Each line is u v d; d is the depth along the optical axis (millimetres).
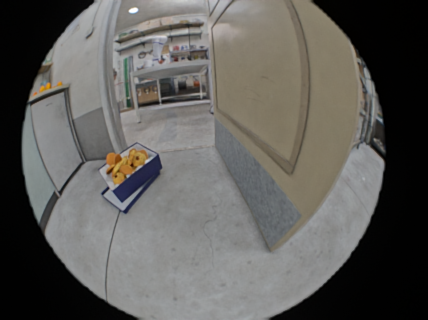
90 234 313
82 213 406
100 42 459
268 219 334
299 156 211
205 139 1167
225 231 417
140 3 1245
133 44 2708
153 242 371
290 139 235
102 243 299
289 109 221
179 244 373
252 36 248
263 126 338
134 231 403
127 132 1580
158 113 2462
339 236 177
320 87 123
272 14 128
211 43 618
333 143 121
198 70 2684
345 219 225
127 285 161
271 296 117
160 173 768
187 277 248
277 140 284
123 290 129
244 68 361
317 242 236
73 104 648
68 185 578
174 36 2976
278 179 291
